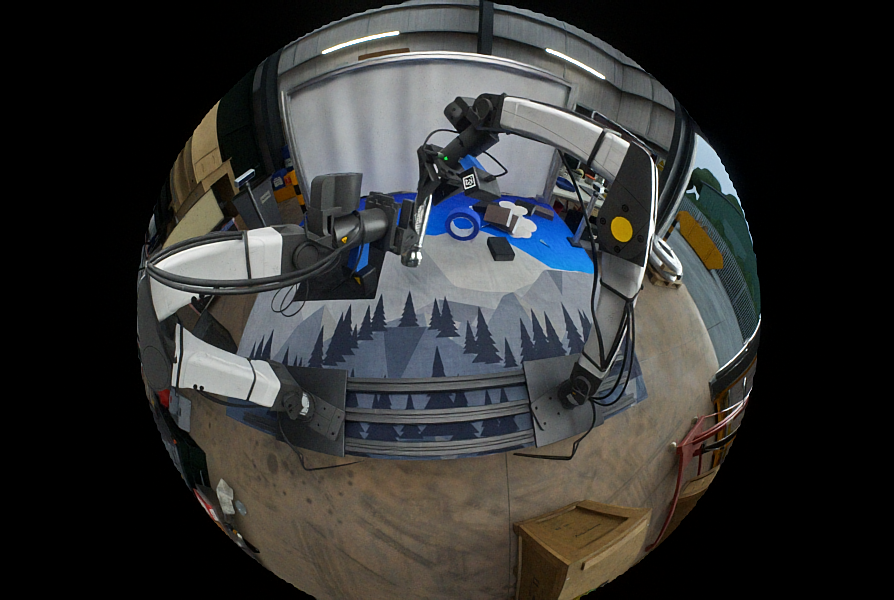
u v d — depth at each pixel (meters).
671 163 1.143
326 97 0.417
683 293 1.913
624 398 0.382
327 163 0.730
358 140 0.677
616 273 0.185
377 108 0.547
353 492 0.789
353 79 0.382
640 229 0.124
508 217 0.700
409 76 0.428
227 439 0.718
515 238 0.751
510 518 0.730
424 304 0.564
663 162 1.474
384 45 1.164
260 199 1.625
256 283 0.094
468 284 0.608
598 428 1.013
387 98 0.515
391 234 0.325
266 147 2.415
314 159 0.684
